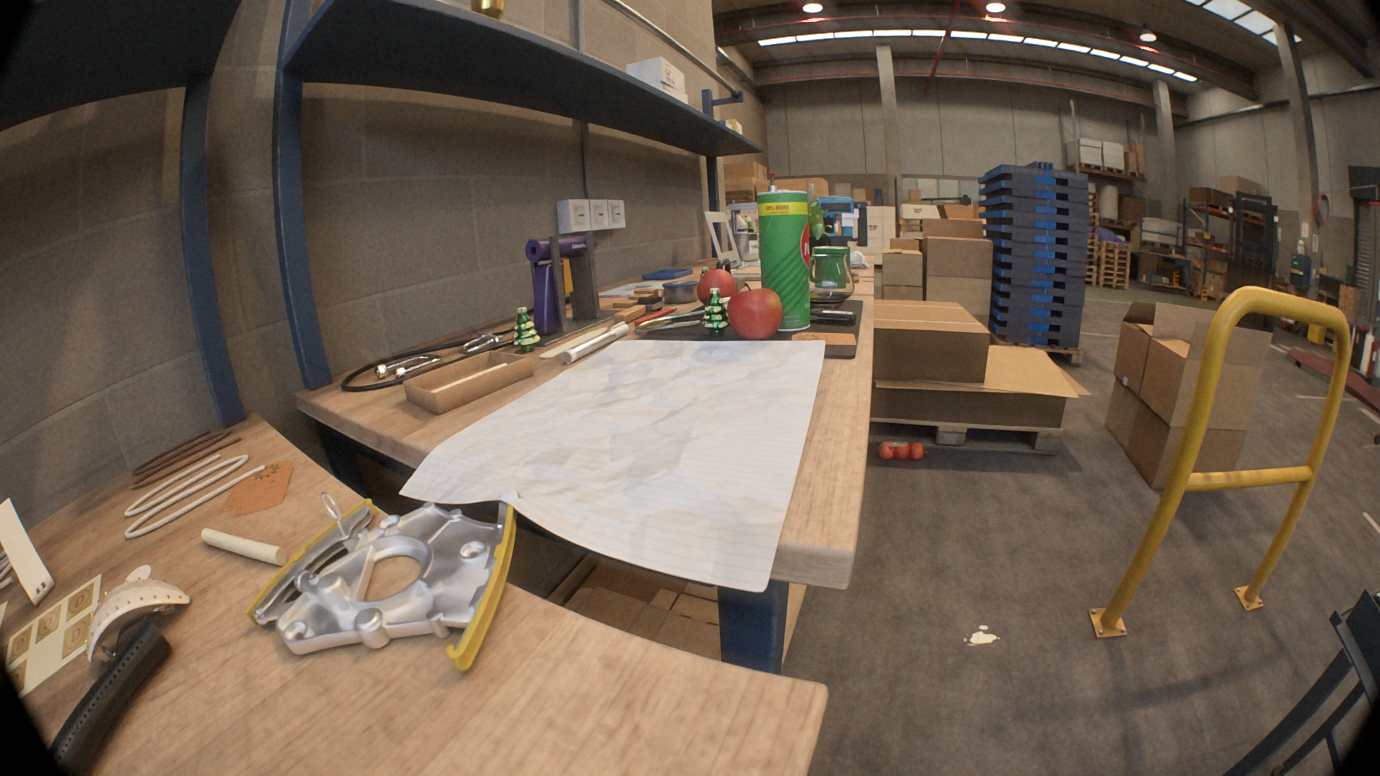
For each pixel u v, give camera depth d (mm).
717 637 830
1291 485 680
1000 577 1076
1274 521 619
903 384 1845
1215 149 5274
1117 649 653
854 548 187
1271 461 908
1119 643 667
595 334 620
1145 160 7537
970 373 1764
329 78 408
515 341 560
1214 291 5267
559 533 206
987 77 8981
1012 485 1515
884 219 8659
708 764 94
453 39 443
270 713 73
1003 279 3068
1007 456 1730
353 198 541
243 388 392
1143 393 1370
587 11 1009
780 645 274
